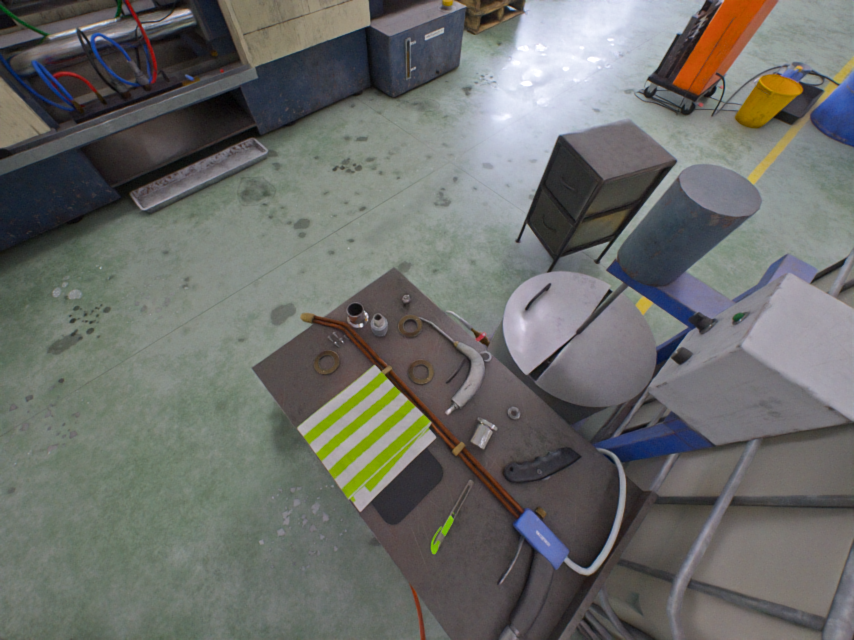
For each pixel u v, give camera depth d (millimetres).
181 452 1376
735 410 432
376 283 840
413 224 2024
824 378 359
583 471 640
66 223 1948
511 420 684
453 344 763
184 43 2342
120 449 1375
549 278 1027
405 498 607
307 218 2026
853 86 2403
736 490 563
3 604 1132
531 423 682
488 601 542
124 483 1316
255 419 1447
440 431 656
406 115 2574
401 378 721
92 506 1276
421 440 655
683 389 474
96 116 1638
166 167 2218
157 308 1700
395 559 566
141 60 2231
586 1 3717
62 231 1930
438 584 551
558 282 1020
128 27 1687
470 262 1893
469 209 2097
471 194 2164
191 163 2244
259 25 1903
